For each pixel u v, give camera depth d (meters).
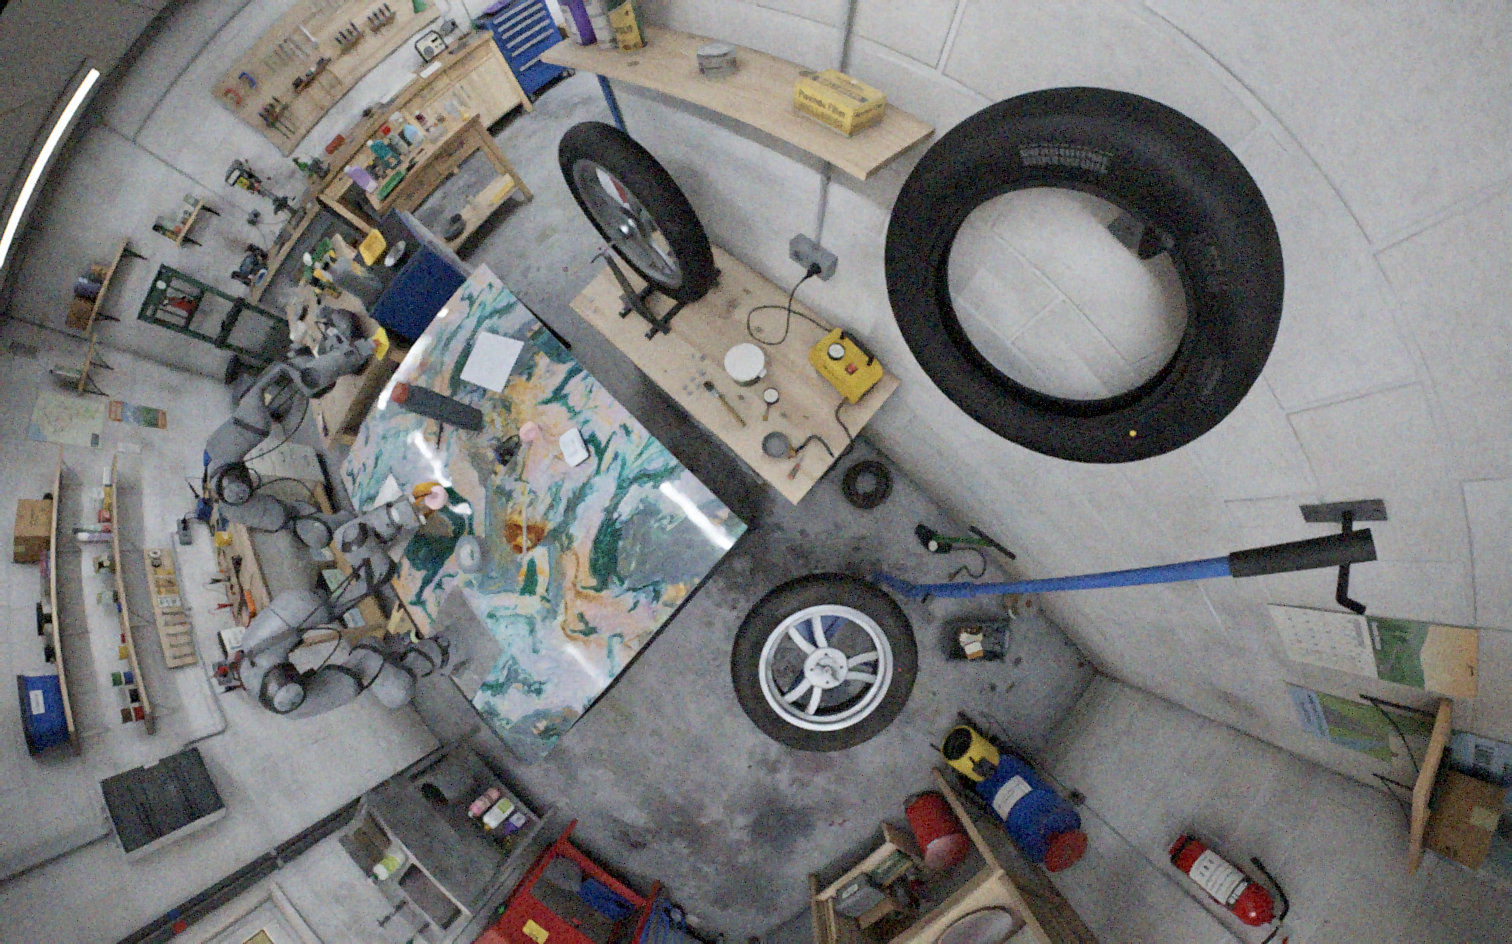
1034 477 1.014
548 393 1.074
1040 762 1.672
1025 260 0.506
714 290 1.217
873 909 1.325
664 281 1.037
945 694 1.779
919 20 0.262
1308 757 0.470
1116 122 0.179
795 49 0.395
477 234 2.059
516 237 2.044
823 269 0.890
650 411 1.912
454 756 1.519
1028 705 1.766
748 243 1.100
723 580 1.835
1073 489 0.892
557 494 1.044
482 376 1.081
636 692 1.776
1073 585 0.458
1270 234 0.143
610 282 1.223
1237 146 0.146
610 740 1.746
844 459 1.892
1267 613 0.473
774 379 1.185
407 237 1.023
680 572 1.025
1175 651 0.930
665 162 0.930
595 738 1.745
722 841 1.687
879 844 1.684
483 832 1.447
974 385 0.685
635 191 0.600
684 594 1.020
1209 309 0.238
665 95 0.644
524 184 1.933
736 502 1.870
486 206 1.890
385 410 1.074
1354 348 0.149
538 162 2.128
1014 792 1.357
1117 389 0.546
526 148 2.155
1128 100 0.165
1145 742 1.186
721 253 1.233
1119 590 1.027
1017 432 0.663
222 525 0.936
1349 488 0.217
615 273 0.952
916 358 0.724
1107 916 0.715
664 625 1.608
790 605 1.082
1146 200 0.219
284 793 0.669
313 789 0.810
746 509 1.867
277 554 1.390
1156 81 0.160
